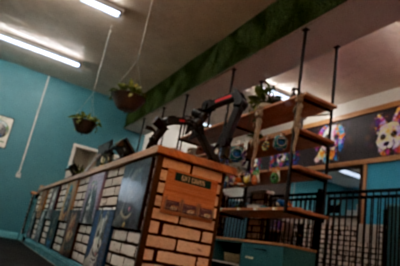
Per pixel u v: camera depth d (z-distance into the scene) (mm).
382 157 6067
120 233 2565
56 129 8271
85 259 3019
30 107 8084
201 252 2405
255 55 4783
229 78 5526
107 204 3016
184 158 2394
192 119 2563
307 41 4295
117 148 3763
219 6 5009
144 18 5584
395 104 6141
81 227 3523
